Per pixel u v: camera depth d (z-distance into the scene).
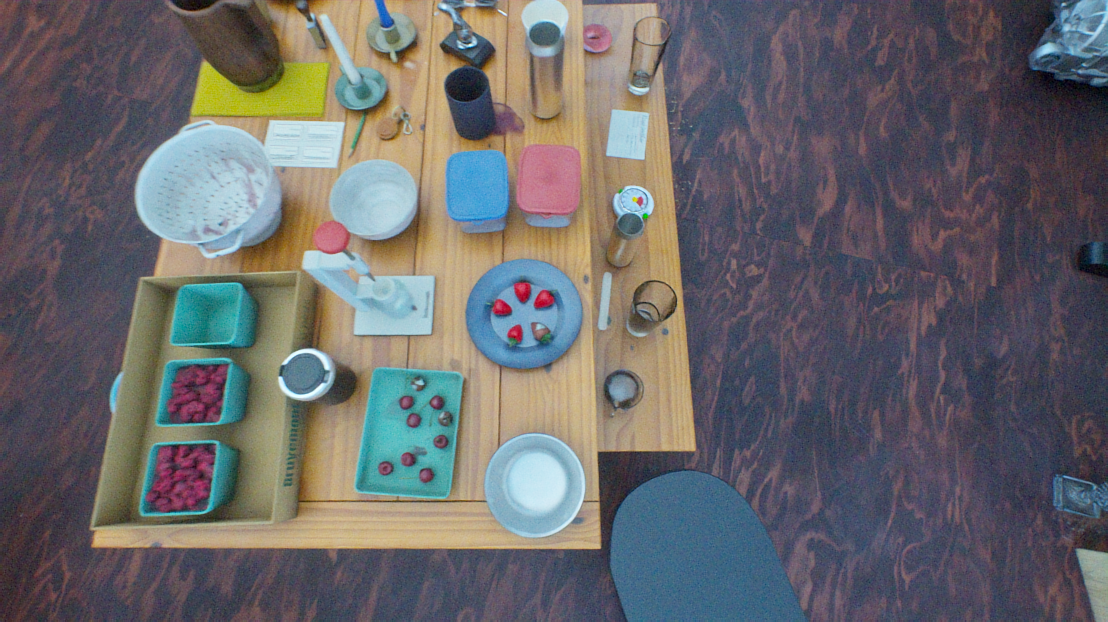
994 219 1.645
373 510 0.731
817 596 1.349
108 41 1.957
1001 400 1.481
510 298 0.811
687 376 1.075
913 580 1.354
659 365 1.084
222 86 0.951
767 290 1.597
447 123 0.917
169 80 1.895
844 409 1.486
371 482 0.739
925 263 1.609
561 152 0.812
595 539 0.712
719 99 1.806
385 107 0.931
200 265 0.850
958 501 1.407
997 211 1.653
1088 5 1.582
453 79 0.840
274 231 0.864
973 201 1.666
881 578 1.357
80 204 1.753
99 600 1.394
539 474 0.738
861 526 1.395
